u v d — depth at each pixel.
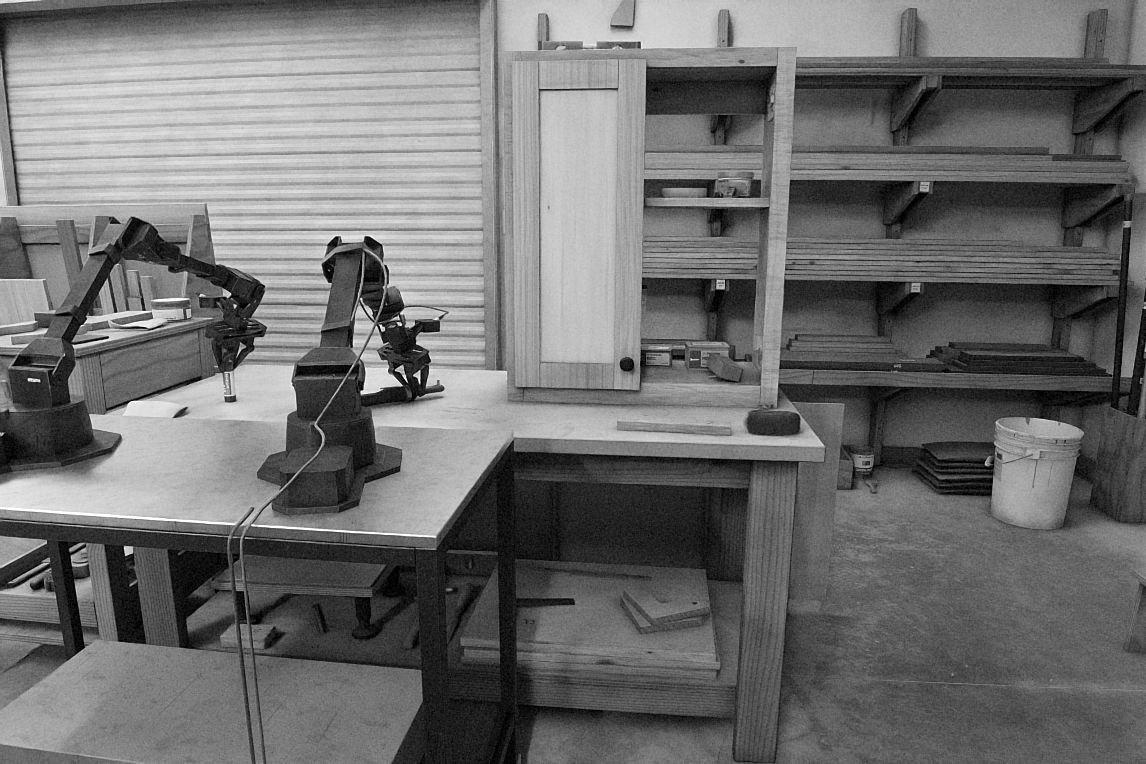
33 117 3.669
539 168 1.613
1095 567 2.485
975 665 1.933
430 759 0.954
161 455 1.188
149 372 1.858
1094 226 3.276
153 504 0.980
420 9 3.382
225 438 1.285
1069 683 1.846
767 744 1.572
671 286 3.532
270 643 1.744
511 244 1.666
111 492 1.021
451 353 3.654
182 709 1.247
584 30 3.342
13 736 1.165
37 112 3.654
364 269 1.244
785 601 1.502
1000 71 2.842
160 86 3.567
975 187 3.299
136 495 1.011
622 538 2.208
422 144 3.489
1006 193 3.290
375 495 1.021
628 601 1.799
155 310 2.013
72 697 1.270
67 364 1.174
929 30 3.190
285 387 1.875
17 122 3.682
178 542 0.937
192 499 0.999
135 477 1.083
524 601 1.823
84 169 3.678
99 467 1.126
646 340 3.425
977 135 3.255
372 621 1.849
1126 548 2.630
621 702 1.631
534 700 1.653
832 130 3.316
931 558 2.569
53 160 3.693
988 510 3.001
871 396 3.485
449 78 3.417
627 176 1.590
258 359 3.761
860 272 3.054
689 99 1.826
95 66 3.588
